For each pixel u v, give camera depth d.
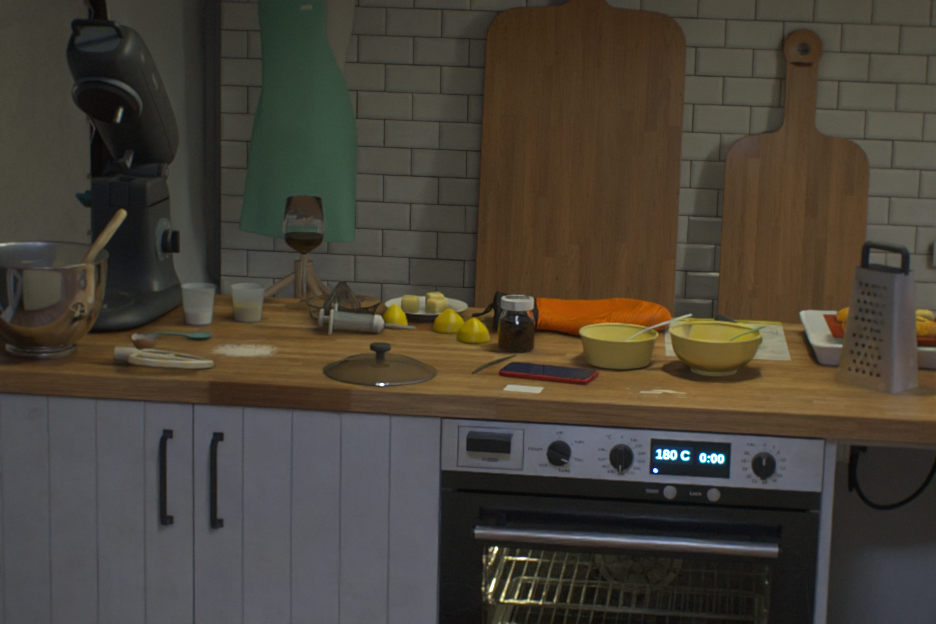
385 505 3.721
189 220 8.091
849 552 4.252
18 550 3.817
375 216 8.437
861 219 8.090
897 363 3.719
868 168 8.078
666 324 4.100
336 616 3.772
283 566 3.765
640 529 3.676
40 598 3.830
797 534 3.646
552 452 3.635
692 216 8.297
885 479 4.214
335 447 3.710
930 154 8.140
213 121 8.579
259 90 8.390
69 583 3.818
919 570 4.243
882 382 3.728
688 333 3.888
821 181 8.100
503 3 8.213
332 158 7.869
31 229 6.358
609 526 3.682
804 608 3.671
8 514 3.805
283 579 3.770
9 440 3.777
